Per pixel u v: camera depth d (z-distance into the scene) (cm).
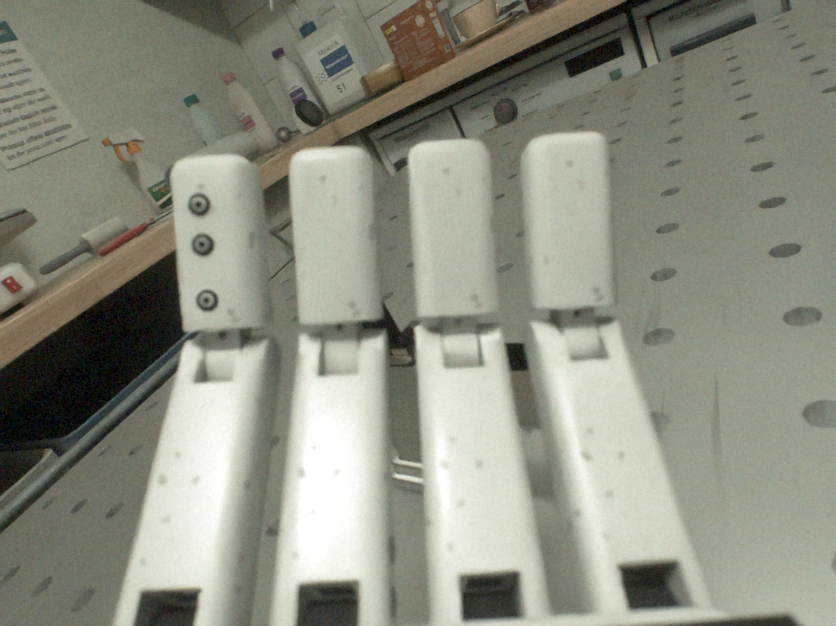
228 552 6.9
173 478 7.4
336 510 7.1
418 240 8.7
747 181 29.8
